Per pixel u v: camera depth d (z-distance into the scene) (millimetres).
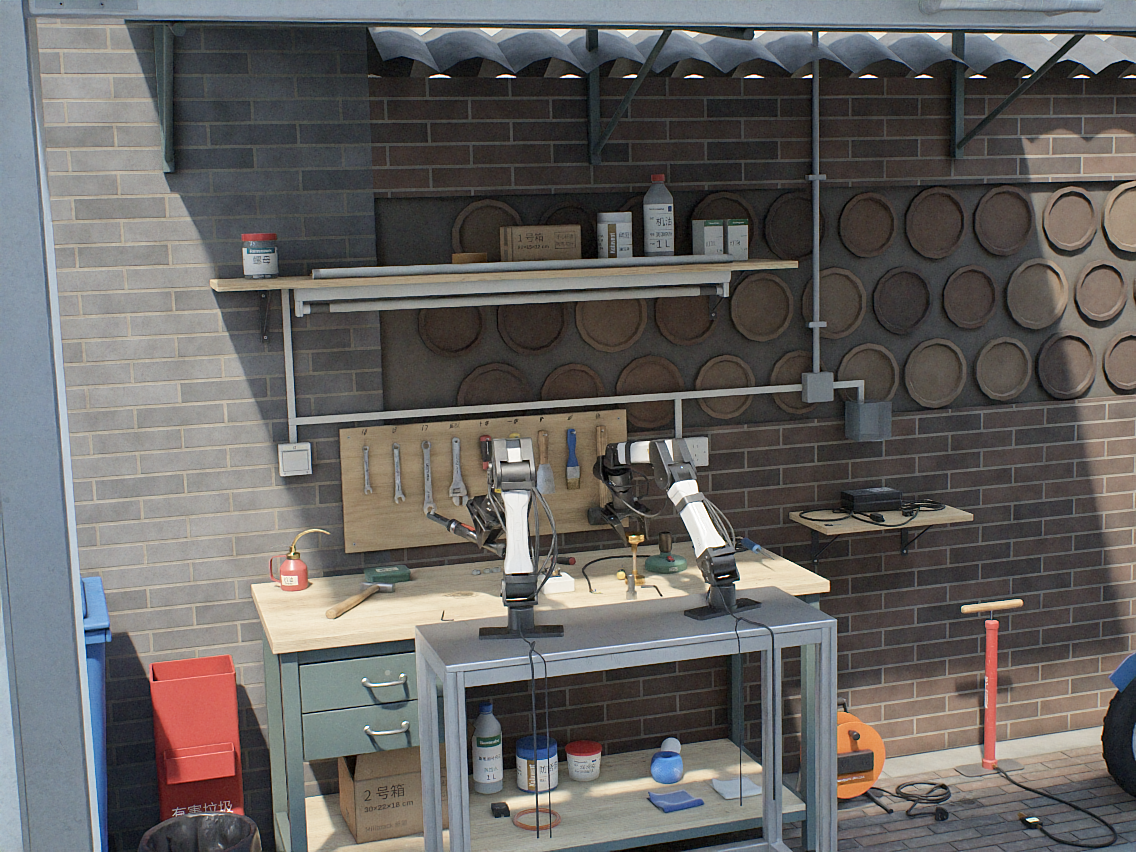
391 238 4102
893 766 4716
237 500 4051
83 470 3919
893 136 4500
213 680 3856
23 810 1265
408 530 4192
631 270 3988
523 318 4239
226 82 3897
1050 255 4745
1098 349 4847
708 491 4472
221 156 3918
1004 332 4732
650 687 4501
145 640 4027
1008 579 4837
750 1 1357
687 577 4027
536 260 4025
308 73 3957
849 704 4720
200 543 4036
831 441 4575
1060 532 4874
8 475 1225
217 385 3994
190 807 3882
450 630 3466
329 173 4009
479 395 4228
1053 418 4807
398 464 4147
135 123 3843
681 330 4388
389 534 4177
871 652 4718
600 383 4331
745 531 4527
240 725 4137
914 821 4290
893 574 4705
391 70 4356
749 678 4599
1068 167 4699
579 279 3969
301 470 4059
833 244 4510
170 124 3660
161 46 3808
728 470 4483
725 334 4442
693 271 4043
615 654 3309
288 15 1237
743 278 4436
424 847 3600
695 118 4302
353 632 3581
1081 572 4920
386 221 4092
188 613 4052
